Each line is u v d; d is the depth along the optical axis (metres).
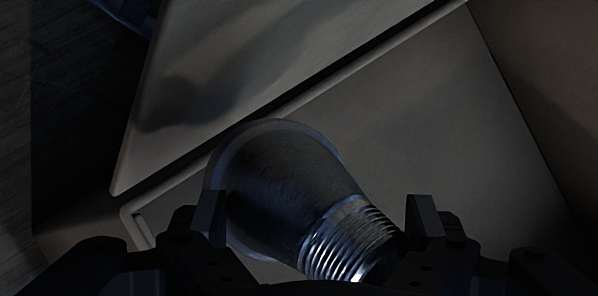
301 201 0.272
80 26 0.456
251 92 0.344
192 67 0.285
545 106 0.559
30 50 0.443
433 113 0.545
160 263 0.242
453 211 0.544
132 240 0.342
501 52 0.564
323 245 0.268
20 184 0.433
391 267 0.282
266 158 0.284
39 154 0.439
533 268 0.234
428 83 0.546
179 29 0.257
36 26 0.446
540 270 0.233
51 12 0.450
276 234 0.275
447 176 0.545
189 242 0.244
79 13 0.457
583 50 0.519
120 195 0.372
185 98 0.303
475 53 0.566
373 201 0.519
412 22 0.419
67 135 0.447
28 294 0.214
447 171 0.545
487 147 0.561
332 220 0.269
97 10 0.461
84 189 0.447
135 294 0.241
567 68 0.533
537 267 0.234
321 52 0.363
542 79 0.551
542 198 0.577
